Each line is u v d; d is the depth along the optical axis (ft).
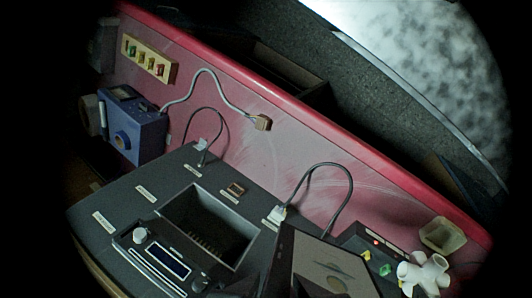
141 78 1.768
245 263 1.199
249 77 1.402
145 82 1.769
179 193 1.348
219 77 1.481
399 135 3.774
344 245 1.501
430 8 1.011
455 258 1.388
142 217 1.107
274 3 3.585
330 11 1.214
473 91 1.096
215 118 1.646
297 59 3.874
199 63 1.491
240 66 1.432
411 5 1.044
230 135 1.662
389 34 1.154
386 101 3.622
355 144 1.334
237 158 1.736
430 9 1.014
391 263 1.418
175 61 1.540
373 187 1.406
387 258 1.412
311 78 3.678
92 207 0.988
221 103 1.567
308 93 2.424
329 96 3.948
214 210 1.515
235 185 1.635
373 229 1.546
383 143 3.942
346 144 1.351
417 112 3.500
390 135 3.835
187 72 1.562
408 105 3.512
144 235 0.937
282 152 1.553
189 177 1.493
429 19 1.039
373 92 3.641
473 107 1.130
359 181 1.426
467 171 3.542
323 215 1.660
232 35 3.085
